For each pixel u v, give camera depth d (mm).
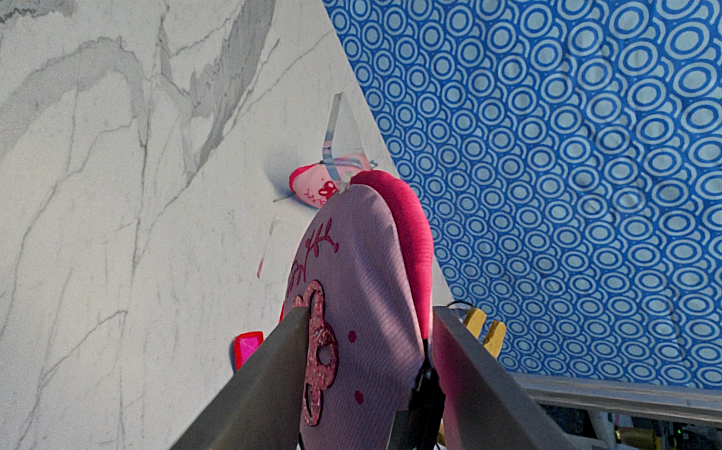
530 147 584
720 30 421
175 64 437
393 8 593
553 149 569
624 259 590
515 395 53
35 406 304
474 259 736
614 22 465
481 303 778
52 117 343
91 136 363
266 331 468
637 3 446
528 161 596
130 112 393
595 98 511
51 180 335
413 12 580
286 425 80
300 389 96
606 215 574
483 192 660
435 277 773
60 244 332
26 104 331
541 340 744
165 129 416
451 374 83
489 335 673
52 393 313
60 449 311
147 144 400
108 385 341
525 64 535
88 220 350
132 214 378
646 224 551
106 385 340
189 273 410
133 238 376
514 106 569
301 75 584
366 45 644
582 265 630
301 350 98
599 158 543
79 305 335
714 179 486
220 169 457
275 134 528
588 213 586
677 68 455
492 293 752
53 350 318
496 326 679
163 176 407
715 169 481
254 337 450
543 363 768
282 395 76
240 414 52
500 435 52
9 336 299
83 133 359
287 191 527
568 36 495
